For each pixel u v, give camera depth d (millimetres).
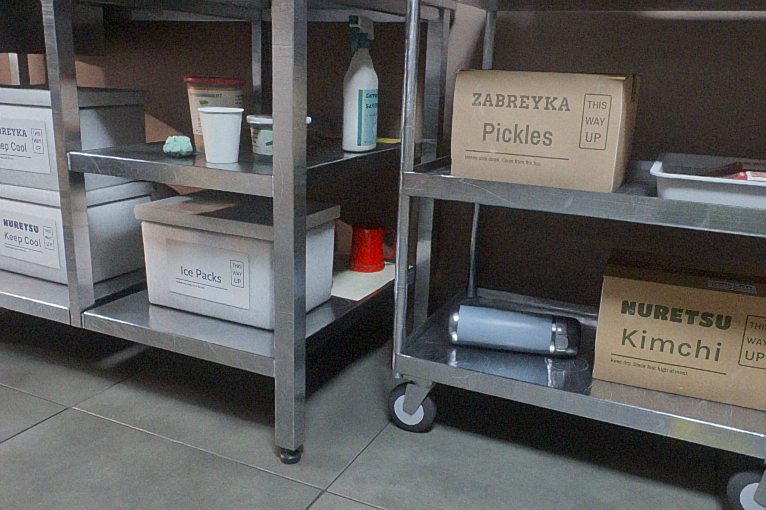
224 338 1265
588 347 1408
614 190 1188
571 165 1179
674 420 1096
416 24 1136
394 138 1711
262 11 1768
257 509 1104
